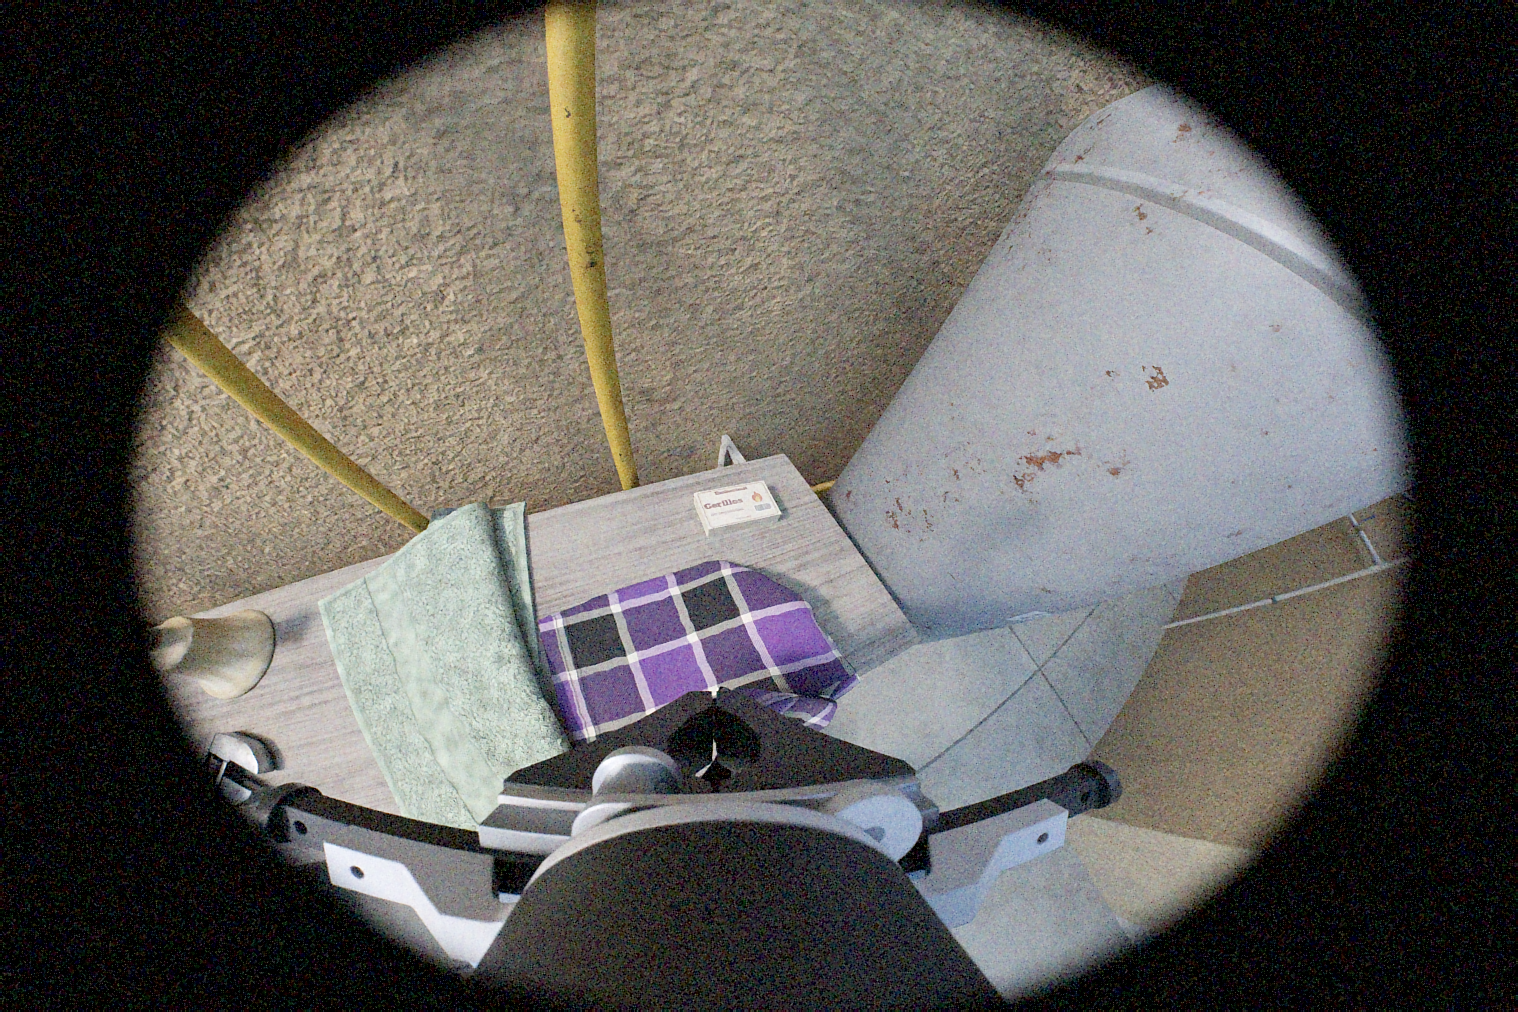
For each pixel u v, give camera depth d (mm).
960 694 855
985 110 126
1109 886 466
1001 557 202
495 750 146
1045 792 50
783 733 85
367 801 111
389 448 191
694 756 94
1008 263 140
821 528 301
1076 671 950
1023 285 132
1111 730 810
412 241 102
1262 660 593
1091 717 851
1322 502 73
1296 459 70
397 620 178
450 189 92
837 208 180
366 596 180
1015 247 134
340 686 144
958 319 190
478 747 144
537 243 135
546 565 234
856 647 243
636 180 126
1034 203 118
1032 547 182
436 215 98
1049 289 119
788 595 222
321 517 197
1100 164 77
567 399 241
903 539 266
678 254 176
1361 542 560
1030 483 163
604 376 187
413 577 193
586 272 127
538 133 88
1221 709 568
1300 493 75
